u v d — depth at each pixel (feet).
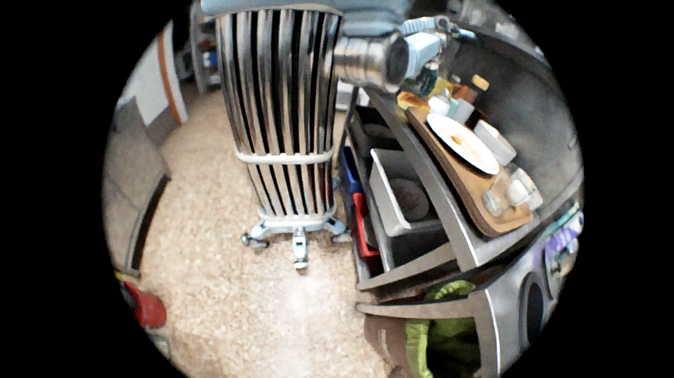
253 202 3.657
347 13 0.452
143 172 2.105
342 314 2.614
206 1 0.297
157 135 3.598
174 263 2.244
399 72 0.627
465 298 0.708
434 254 1.089
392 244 1.999
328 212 2.753
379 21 0.425
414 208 2.215
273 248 3.128
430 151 1.205
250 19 0.569
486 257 0.681
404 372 1.938
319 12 0.680
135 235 1.724
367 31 0.478
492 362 0.321
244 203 3.582
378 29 0.446
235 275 2.591
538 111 1.035
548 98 0.794
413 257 1.933
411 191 2.383
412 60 0.734
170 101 3.828
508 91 1.433
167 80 3.124
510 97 1.432
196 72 5.650
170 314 1.574
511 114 1.495
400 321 1.532
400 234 2.024
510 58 1.108
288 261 3.041
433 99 1.786
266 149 1.508
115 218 1.143
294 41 0.810
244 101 1.016
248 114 1.111
